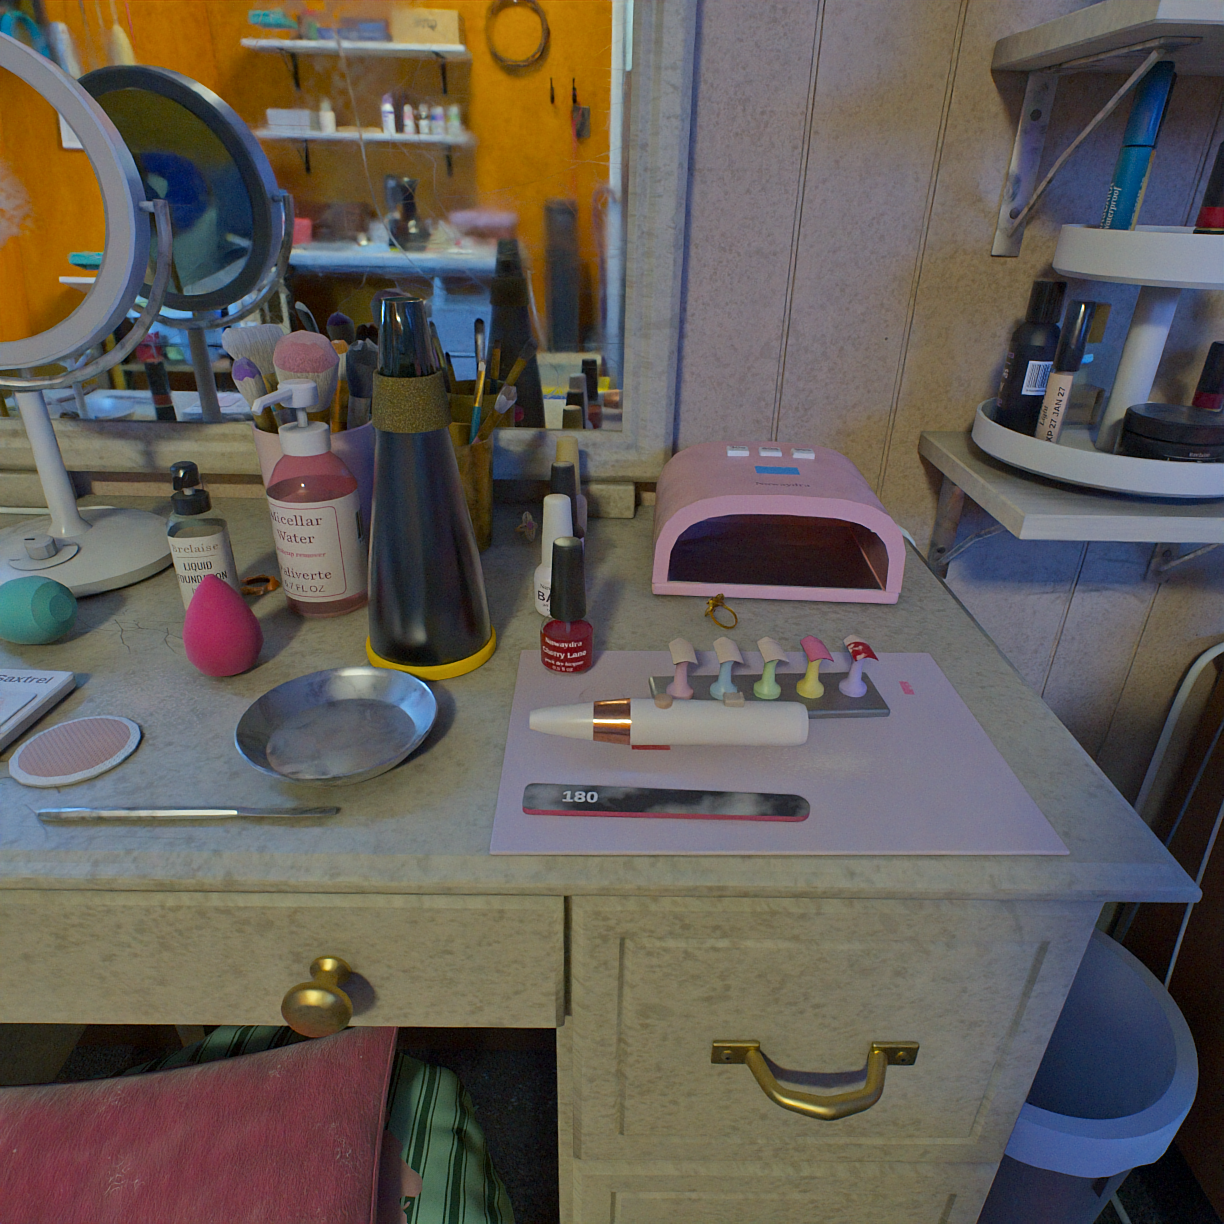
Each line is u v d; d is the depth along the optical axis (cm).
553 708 40.5
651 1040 41.5
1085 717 85.4
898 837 36.3
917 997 40.1
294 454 49.5
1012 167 62.2
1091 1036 89.1
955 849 35.8
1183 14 41.3
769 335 67.9
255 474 73.0
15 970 38.9
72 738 41.1
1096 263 53.0
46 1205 46.4
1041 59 54.1
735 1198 47.9
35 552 54.7
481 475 60.1
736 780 39.6
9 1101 51.5
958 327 67.7
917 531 75.9
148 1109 50.9
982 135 61.5
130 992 39.6
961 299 66.8
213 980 39.3
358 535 52.7
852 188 63.1
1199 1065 83.7
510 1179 93.6
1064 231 55.9
